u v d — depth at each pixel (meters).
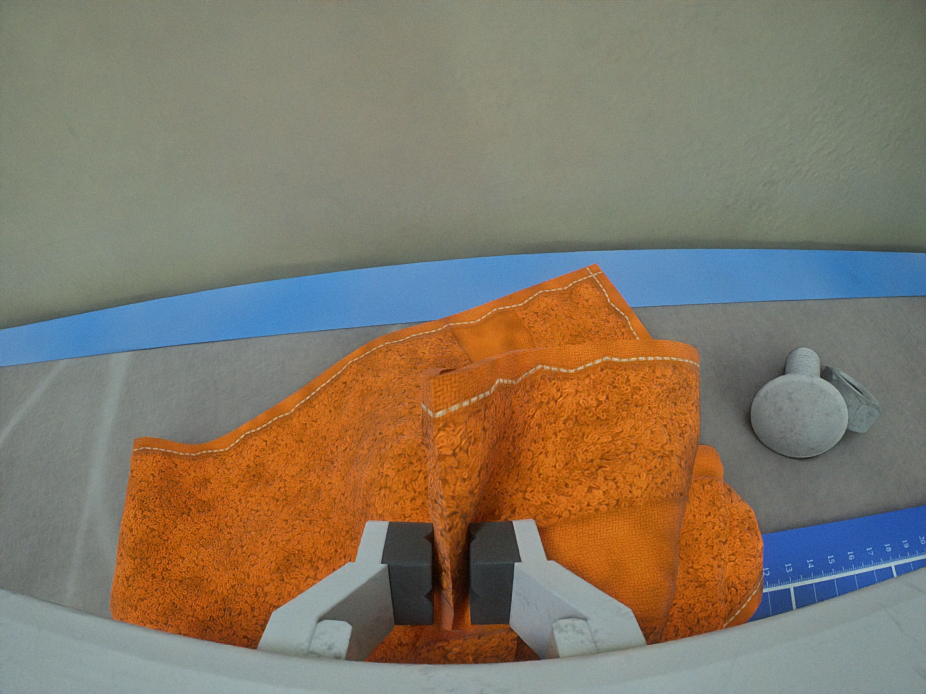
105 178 0.177
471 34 0.143
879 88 0.139
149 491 0.133
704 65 0.146
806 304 0.183
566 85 0.161
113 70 0.133
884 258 0.196
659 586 0.087
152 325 0.214
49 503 0.158
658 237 0.232
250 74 0.148
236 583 0.115
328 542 0.127
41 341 0.222
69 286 0.240
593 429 0.113
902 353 0.161
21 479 0.166
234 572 0.119
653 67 0.150
